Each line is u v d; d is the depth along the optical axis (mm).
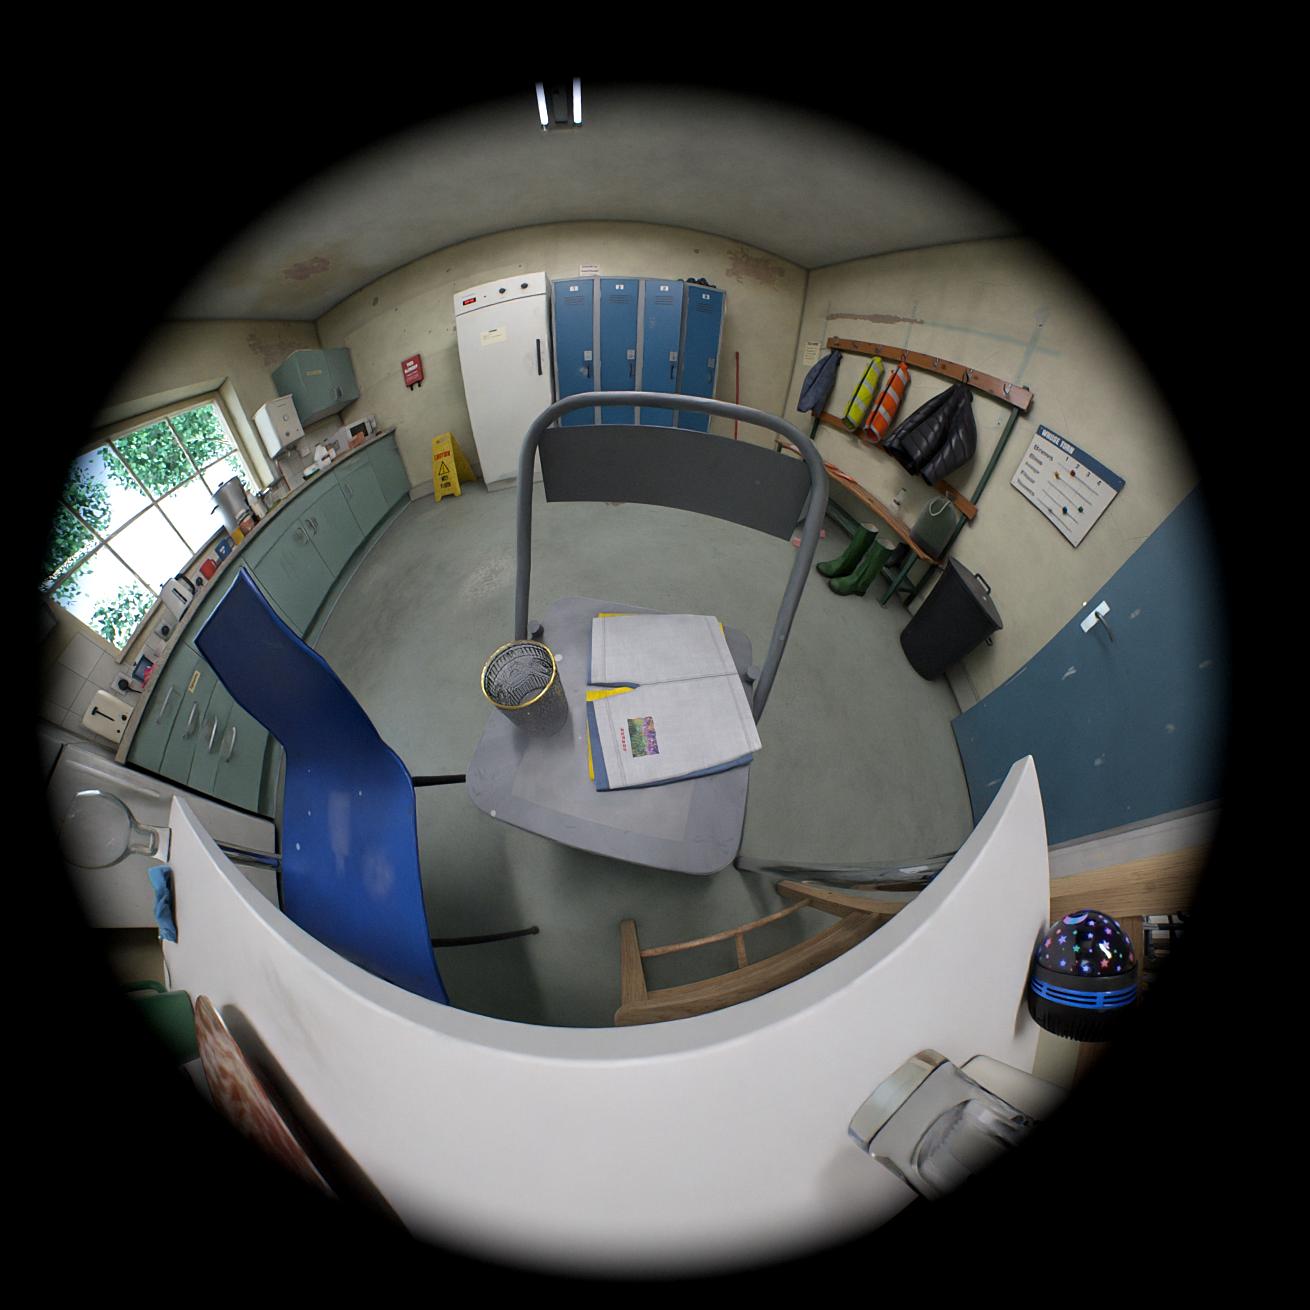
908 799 691
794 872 366
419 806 678
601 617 454
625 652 419
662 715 370
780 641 357
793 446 1552
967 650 683
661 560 1260
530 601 1110
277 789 534
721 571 1238
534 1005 386
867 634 1096
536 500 1625
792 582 318
